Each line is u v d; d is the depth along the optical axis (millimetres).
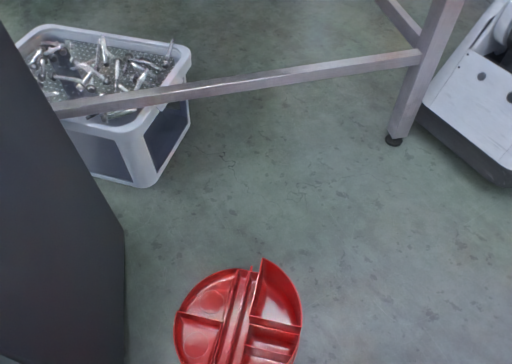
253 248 1012
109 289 800
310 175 1156
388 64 958
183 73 1083
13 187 489
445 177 1135
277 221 1061
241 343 842
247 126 1293
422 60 960
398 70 1452
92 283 707
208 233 1044
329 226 1046
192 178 1164
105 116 958
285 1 1797
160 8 1795
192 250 1014
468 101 1044
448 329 871
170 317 908
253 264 984
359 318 893
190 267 985
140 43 1149
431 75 1003
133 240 1039
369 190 1115
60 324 550
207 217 1076
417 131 1254
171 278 968
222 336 836
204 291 918
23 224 497
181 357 820
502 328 869
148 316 911
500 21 924
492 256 977
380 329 876
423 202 1084
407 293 925
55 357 518
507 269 954
